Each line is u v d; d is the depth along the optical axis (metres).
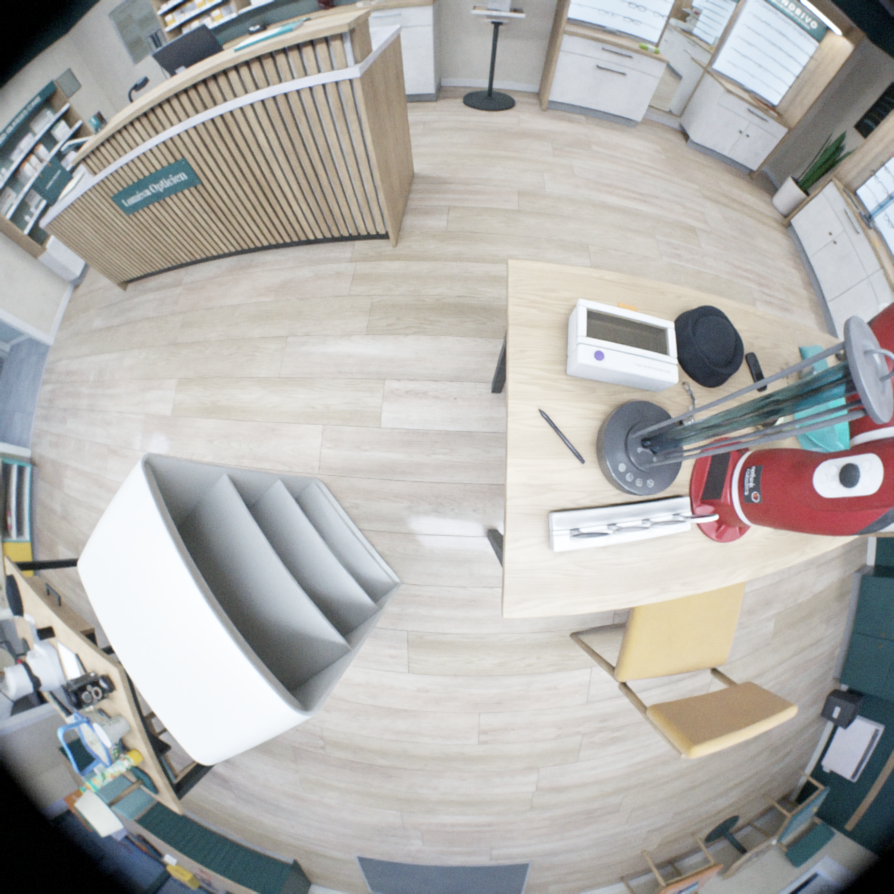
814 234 1.539
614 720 1.039
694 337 0.550
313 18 0.884
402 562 1.163
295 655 0.553
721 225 1.711
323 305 1.366
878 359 0.134
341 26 0.396
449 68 1.728
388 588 1.084
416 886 0.597
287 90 0.570
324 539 1.104
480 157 1.650
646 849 0.727
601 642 1.131
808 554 0.513
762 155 1.684
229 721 0.272
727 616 0.735
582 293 0.598
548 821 0.856
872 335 0.138
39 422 1.043
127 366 1.227
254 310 1.342
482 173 1.613
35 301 0.881
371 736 0.965
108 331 1.260
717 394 0.575
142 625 0.287
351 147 0.863
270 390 1.266
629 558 0.498
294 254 1.422
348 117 0.750
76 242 0.733
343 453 1.235
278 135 0.750
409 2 0.921
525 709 1.047
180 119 0.508
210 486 0.611
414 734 0.986
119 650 0.260
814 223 1.503
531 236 1.517
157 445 1.160
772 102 1.267
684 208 1.702
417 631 1.106
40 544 0.842
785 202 1.773
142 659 0.268
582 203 1.608
